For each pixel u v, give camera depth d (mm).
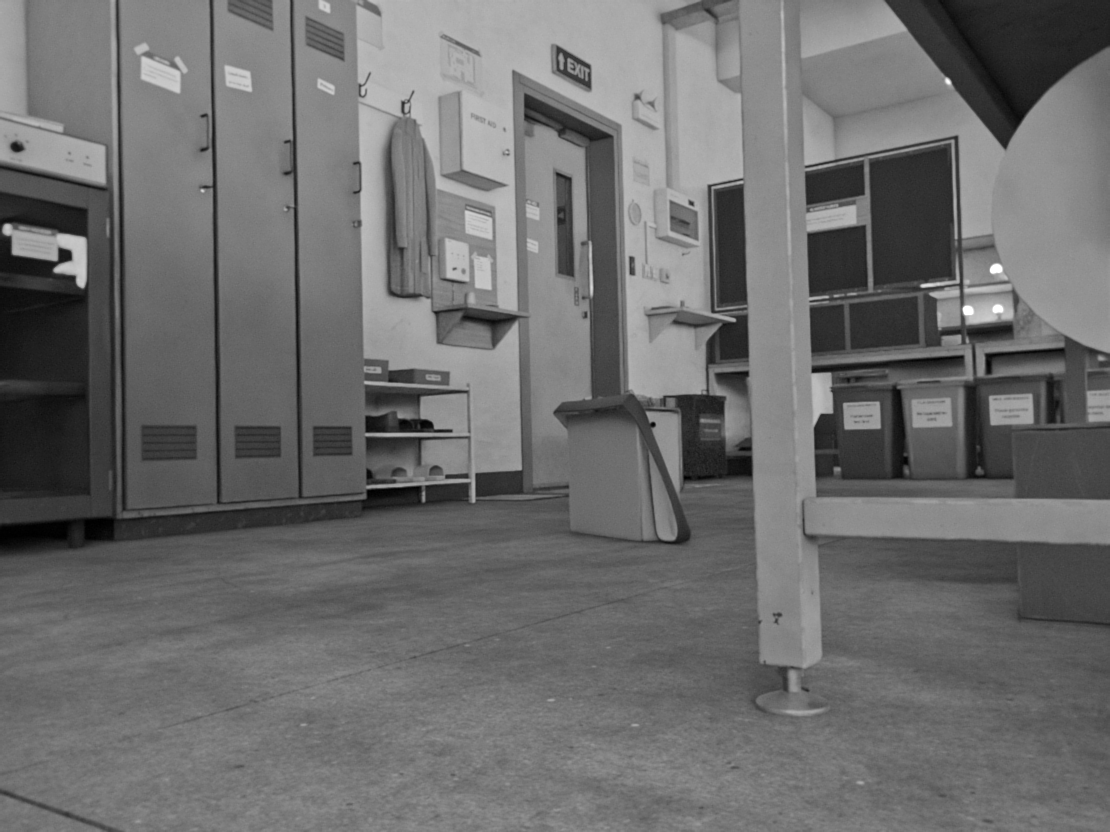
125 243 2611
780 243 782
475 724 760
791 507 773
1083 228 1015
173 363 2712
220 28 2891
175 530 2738
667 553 1933
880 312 5861
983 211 8194
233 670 977
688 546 2058
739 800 585
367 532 2640
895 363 6026
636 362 5772
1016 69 1476
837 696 818
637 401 2173
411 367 4172
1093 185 1010
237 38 2939
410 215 4083
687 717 765
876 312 5874
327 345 3177
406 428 3951
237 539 2529
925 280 5721
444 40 4445
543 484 5262
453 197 4425
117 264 2608
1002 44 1381
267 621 1260
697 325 6412
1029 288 1043
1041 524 675
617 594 1411
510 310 4414
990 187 8167
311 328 3125
